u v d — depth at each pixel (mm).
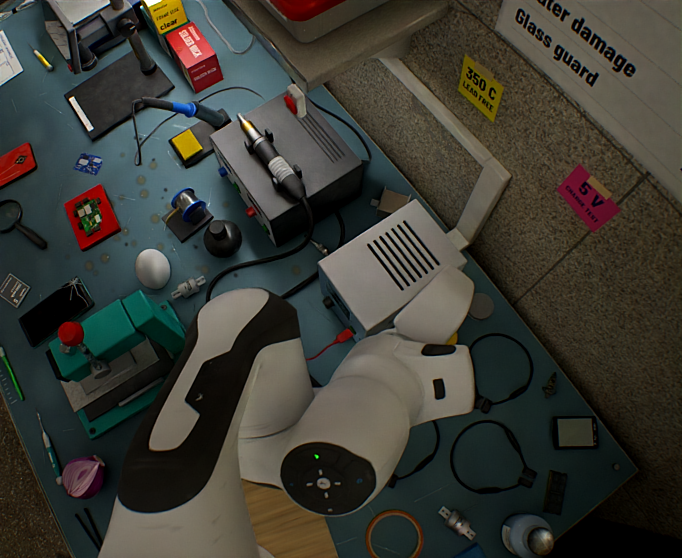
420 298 518
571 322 778
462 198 898
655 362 628
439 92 774
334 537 790
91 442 894
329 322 927
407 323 531
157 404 350
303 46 623
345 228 991
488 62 629
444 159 879
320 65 609
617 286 628
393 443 394
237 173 920
